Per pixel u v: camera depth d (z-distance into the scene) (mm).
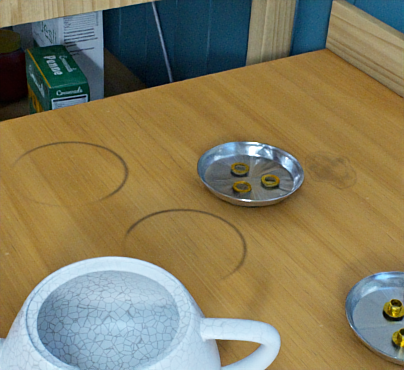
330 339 563
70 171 712
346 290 605
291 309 585
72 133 763
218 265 620
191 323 453
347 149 767
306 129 793
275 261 628
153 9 1291
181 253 629
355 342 562
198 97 833
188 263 620
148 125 782
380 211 689
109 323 540
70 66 1065
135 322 540
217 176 697
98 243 634
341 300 596
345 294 602
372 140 783
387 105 841
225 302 588
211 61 1250
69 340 530
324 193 706
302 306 589
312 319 578
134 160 731
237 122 796
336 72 896
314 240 652
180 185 704
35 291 468
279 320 576
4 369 458
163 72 1401
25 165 715
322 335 566
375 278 588
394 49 847
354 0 932
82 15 1211
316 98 845
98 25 1234
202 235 649
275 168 712
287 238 652
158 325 536
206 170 703
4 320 561
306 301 593
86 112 796
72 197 681
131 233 646
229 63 1206
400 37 839
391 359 531
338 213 683
